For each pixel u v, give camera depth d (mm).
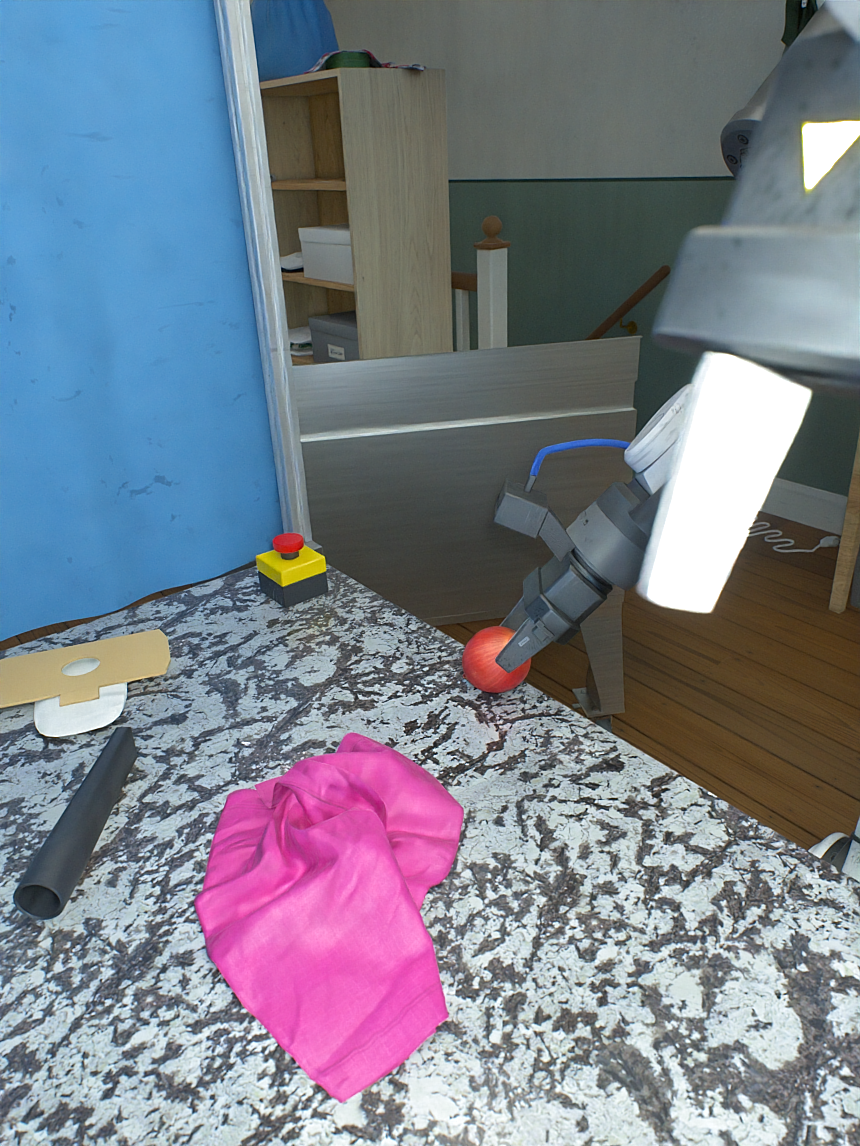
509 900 665
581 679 2308
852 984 589
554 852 708
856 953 611
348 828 666
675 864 691
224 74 984
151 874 707
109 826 761
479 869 695
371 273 2576
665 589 212
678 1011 576
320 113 3041
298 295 3303
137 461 1094
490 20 3652
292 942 621
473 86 3841
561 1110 521
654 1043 557
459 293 2782
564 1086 534
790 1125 509
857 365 168
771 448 214
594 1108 522
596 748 826
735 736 2062
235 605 1126
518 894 670
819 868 681
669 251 3281
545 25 3434
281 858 671
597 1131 510
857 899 653
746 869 683
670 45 3035
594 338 3595
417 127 2508
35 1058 569
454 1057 554
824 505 3067
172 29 954
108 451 1062
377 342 2669
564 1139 507
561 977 603
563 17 3356
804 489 3116
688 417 205
